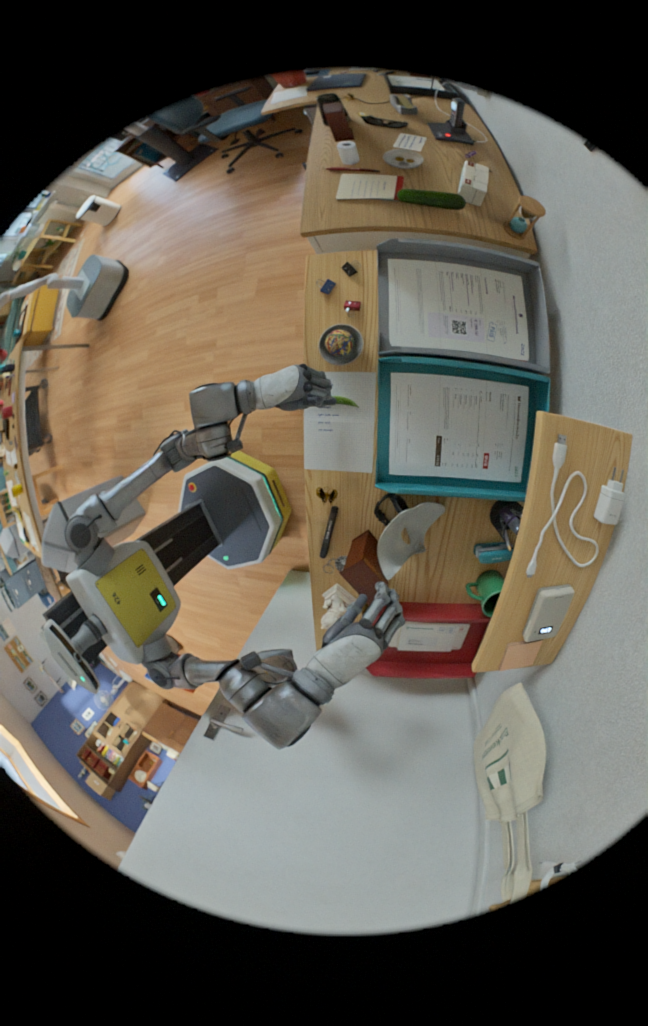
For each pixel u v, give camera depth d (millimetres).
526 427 504
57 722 1601
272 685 348
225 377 1287
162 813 261
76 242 888
